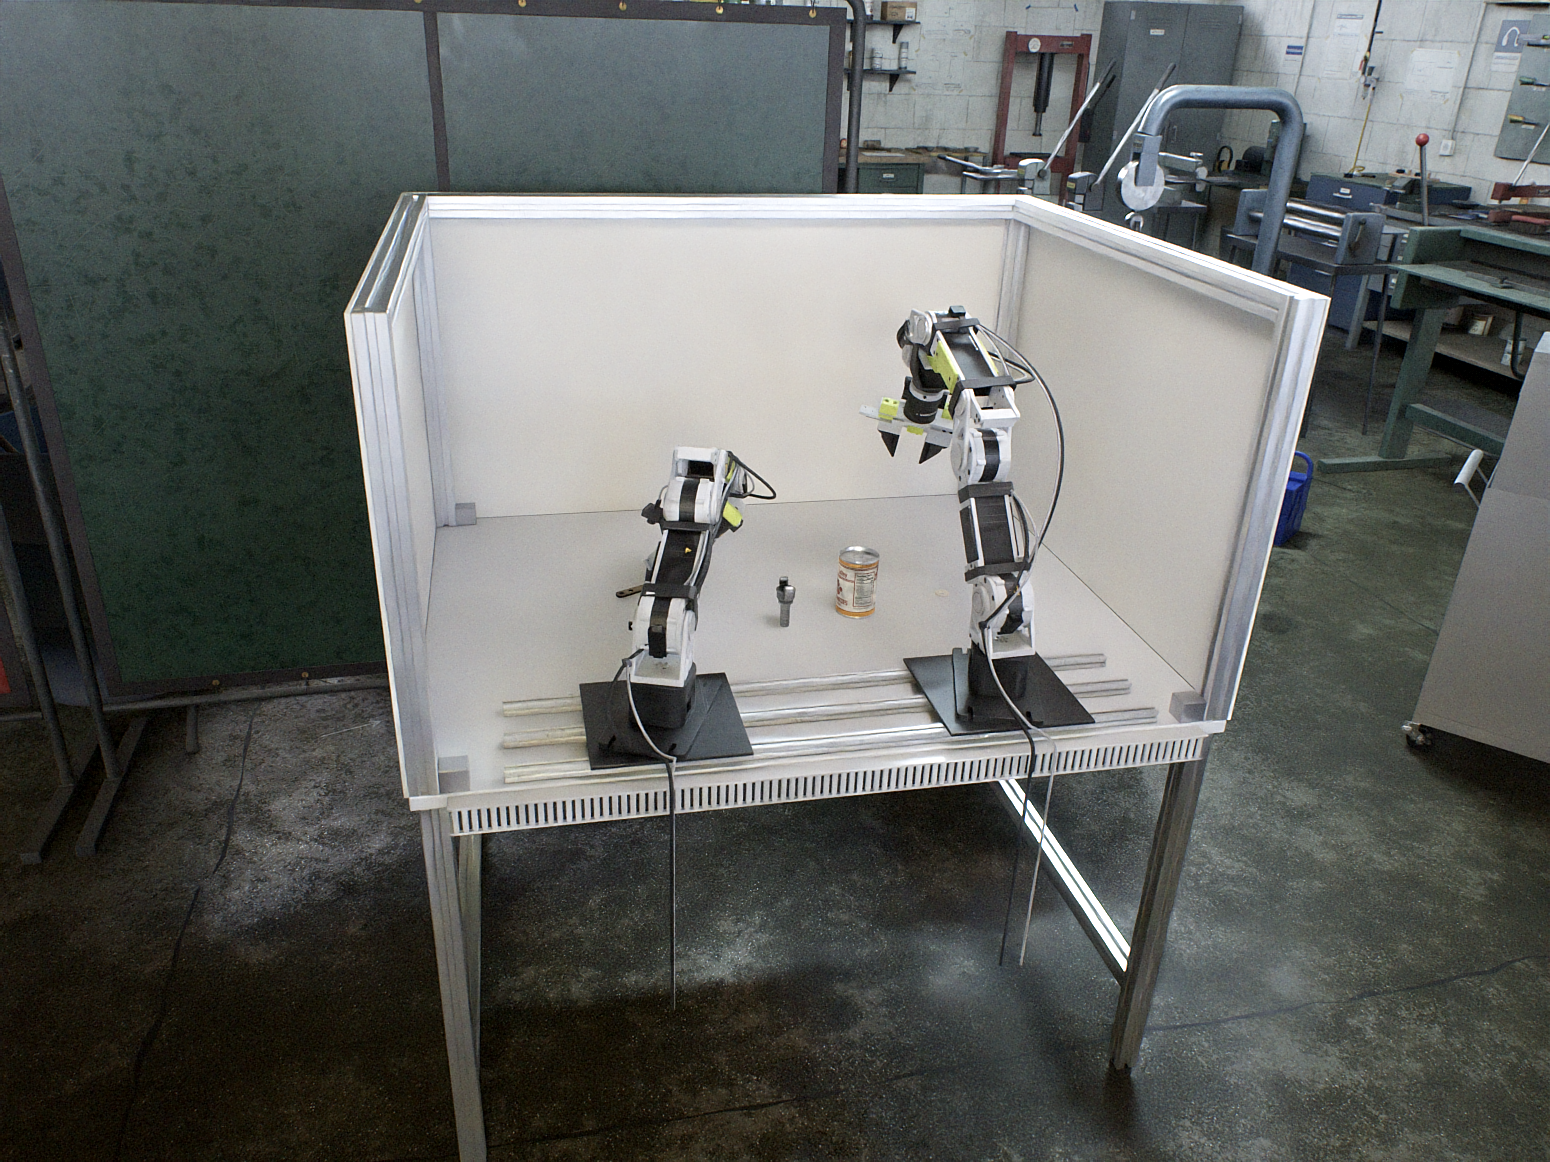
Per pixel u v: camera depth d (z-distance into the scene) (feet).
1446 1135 6.745
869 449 8.411
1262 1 29.231
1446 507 15.919
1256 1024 7.459
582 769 5.331
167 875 8.402
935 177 31.090
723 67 8.103
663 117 8.150
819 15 8.102
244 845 8.729
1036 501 7.985
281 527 8.748
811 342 7.977
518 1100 6.760
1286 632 12.408
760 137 8.361
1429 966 7.978
